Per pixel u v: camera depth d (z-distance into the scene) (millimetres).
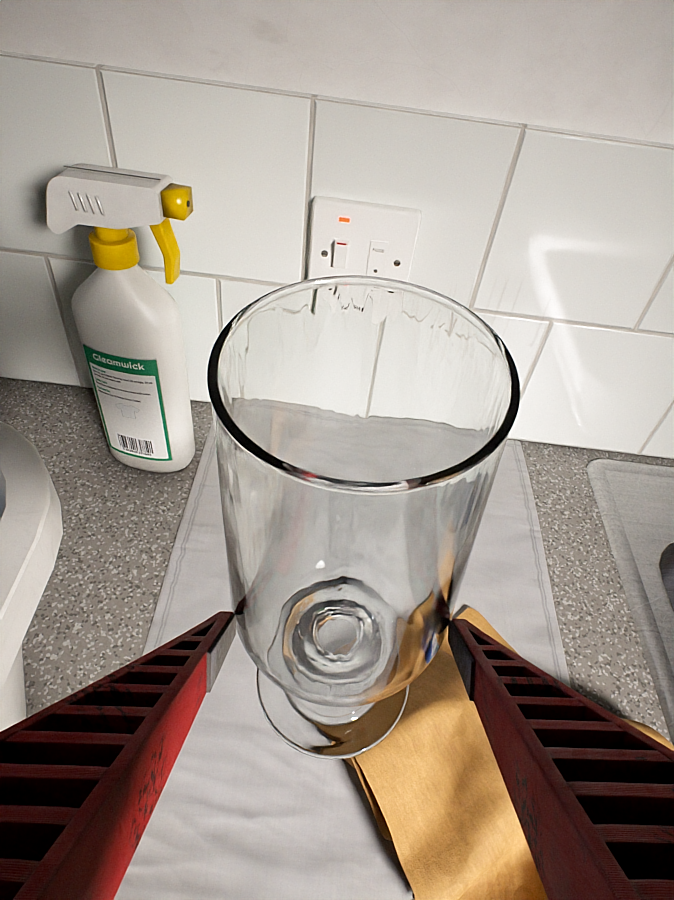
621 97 399
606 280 486
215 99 408
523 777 100
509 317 517
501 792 330
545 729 106
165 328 431
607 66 387
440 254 479
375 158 429
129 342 431
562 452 618
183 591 456
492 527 535
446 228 463
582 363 547
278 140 424
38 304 538
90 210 377
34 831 76
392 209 448
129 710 108
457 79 398
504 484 575
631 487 589
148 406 476
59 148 438
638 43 377
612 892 67
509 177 432
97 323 425
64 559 466
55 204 379
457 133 413
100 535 485
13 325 557
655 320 510
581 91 398
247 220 469
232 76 405
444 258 481
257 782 369
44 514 258
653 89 395
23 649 412
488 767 338
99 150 437
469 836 326
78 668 407
